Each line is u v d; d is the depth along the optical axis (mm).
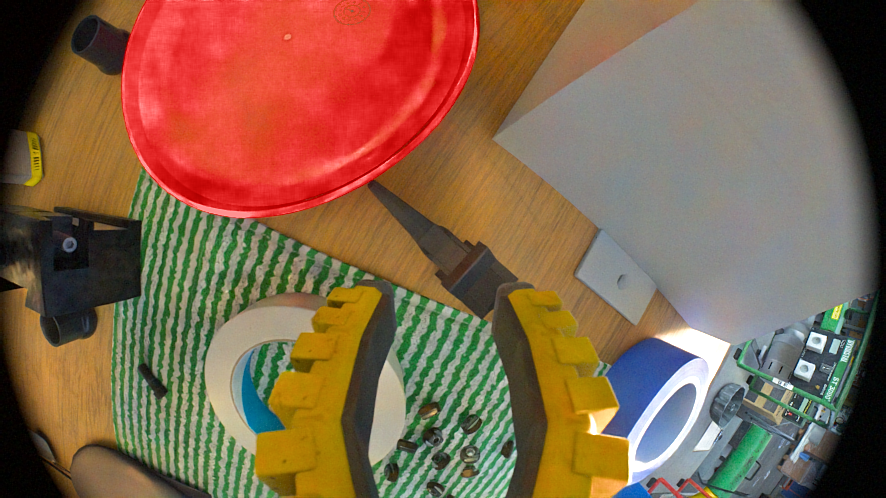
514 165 153
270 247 135
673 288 161
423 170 146
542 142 120
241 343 114
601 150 96
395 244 149
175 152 116
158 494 120
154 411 131
